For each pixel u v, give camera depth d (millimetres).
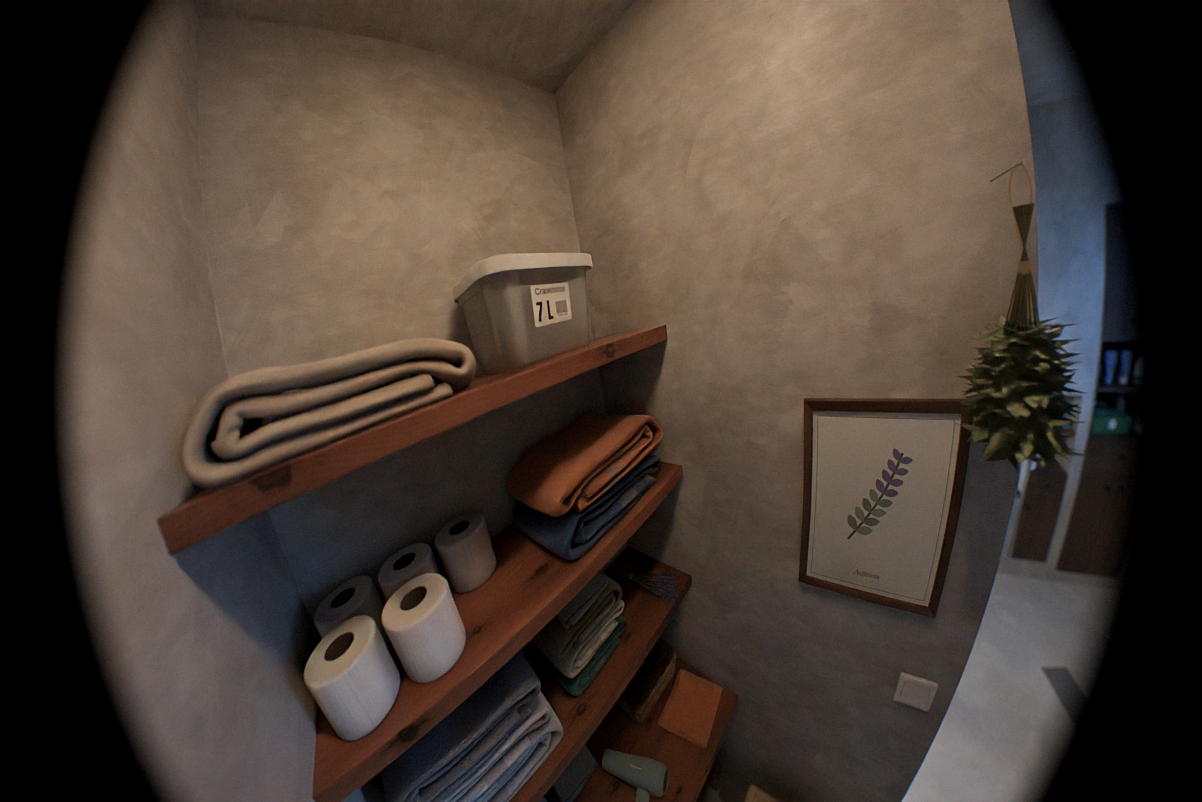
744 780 862
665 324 735
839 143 379
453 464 619
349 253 460
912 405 372
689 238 632
